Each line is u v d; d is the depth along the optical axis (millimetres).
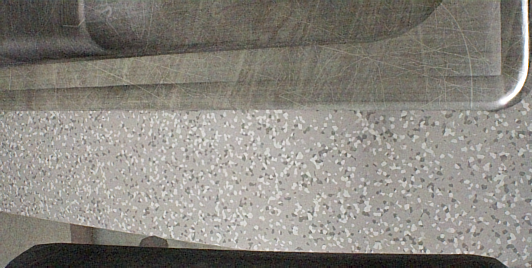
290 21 513
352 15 484
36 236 1510
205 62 356
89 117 413
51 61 428
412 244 306
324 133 325
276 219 345
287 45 330
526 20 263
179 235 383
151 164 389
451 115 289
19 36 566
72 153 426
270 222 348
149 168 390
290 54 327
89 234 1691
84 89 409
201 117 365
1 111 465
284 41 516
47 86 429
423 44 290
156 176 388
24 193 460
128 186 401
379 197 313
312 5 501
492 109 278
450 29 283
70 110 422
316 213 332
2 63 516
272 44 335
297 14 509
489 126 281
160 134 382
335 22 492
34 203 454
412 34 293
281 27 518
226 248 1469
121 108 394
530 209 274
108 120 404
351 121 316
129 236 1631
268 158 344
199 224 374
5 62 523
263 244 352
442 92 287
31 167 452
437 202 297
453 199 293
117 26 613
